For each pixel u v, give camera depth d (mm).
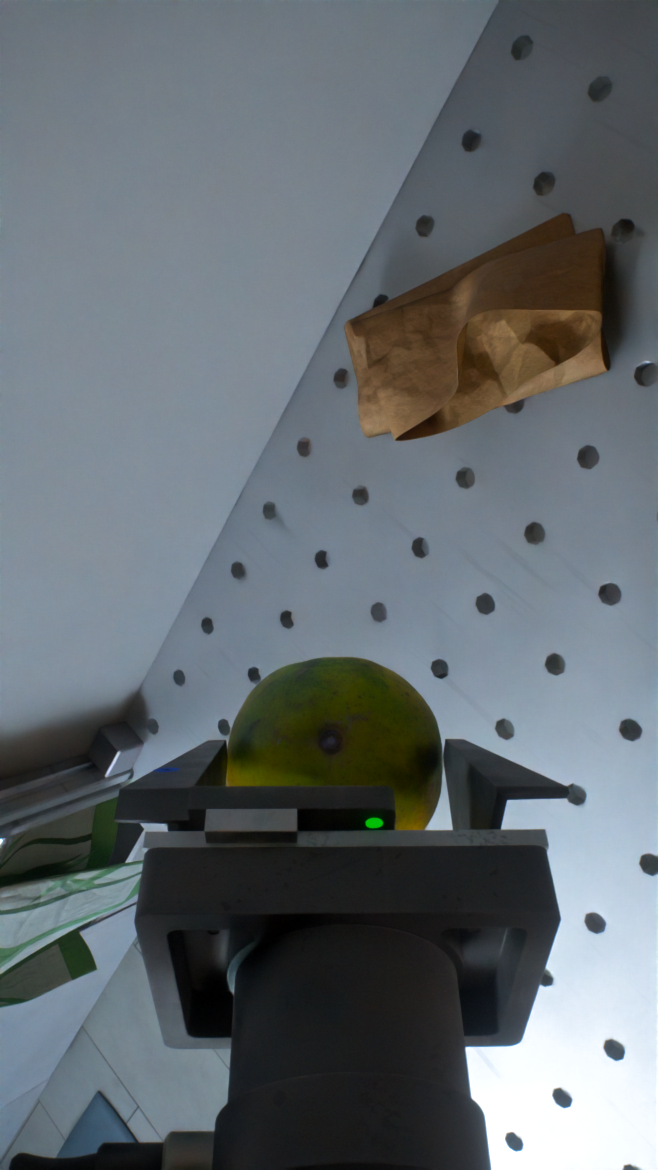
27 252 406
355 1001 207
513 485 531
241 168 458
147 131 408
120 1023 1966
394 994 210
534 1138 567
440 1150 187
